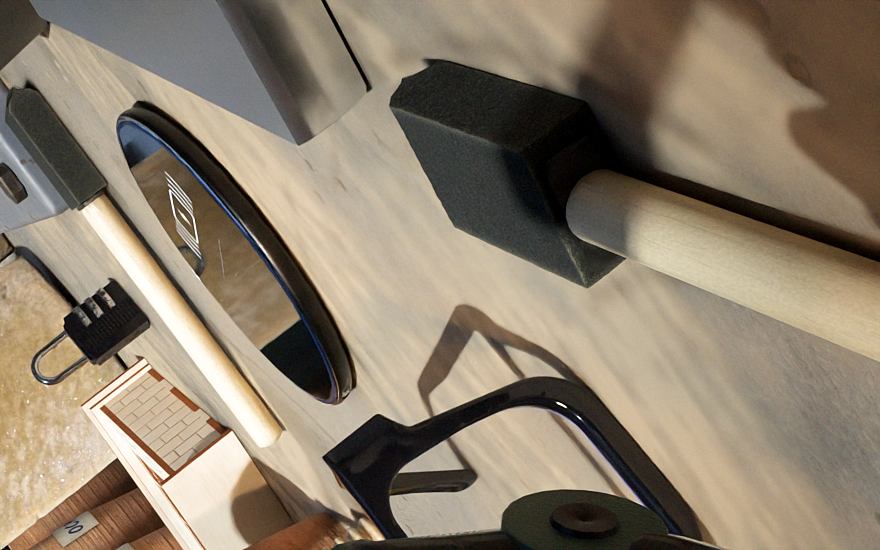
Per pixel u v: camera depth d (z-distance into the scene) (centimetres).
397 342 43.6
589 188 25.4
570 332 32.5
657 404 31.1
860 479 26.2
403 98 28.6
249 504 78.1
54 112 62.6
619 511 13.9
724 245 22.7
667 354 29.2
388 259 39.5
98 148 60.1
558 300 32.1
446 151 27.8
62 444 92.7
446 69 28.6
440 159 28.3
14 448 92.1
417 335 41.6
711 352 27.6
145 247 65.1
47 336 92.7
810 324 21.4
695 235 23.2
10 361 92.4
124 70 49.2
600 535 13.5
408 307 40.7
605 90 24.8
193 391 79.3
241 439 76.5
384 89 32.5
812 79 20.3
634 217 24.3
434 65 28.9
